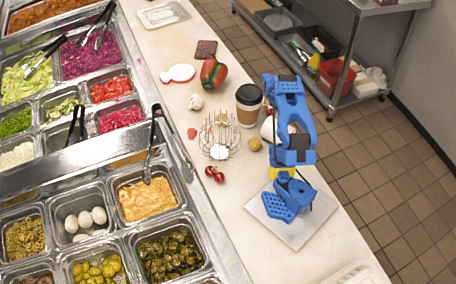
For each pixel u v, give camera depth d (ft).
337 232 2.313
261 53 8.446
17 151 3.011
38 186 2.562
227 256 2.265
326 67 6.874
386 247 5.305
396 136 6.836
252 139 2.702
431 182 6.098
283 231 2.293
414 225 5.532
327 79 6.592
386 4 4.856
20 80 3.882
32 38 4.002
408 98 6.930
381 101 7.426
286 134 1.823
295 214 2.307
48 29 4.056
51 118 3.556
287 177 2.277
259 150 2.759
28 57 3.934
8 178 2.607
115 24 4.332
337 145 6.674
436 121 6.307
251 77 7.878
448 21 5.113
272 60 8.276
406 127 6.998
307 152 1.800
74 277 2.438
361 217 5.692
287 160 1.801
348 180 6.168
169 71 3.288
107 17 4.142
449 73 5.563
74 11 4.309
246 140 2.821
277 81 2.034
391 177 6.192
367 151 6.583
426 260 5.085
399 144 6.701
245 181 2.581
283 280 2.108
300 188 2.240
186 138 2.831
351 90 7.041
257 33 9.008
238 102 2.670
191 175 2.668
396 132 6.906
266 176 2.609
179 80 3.217
